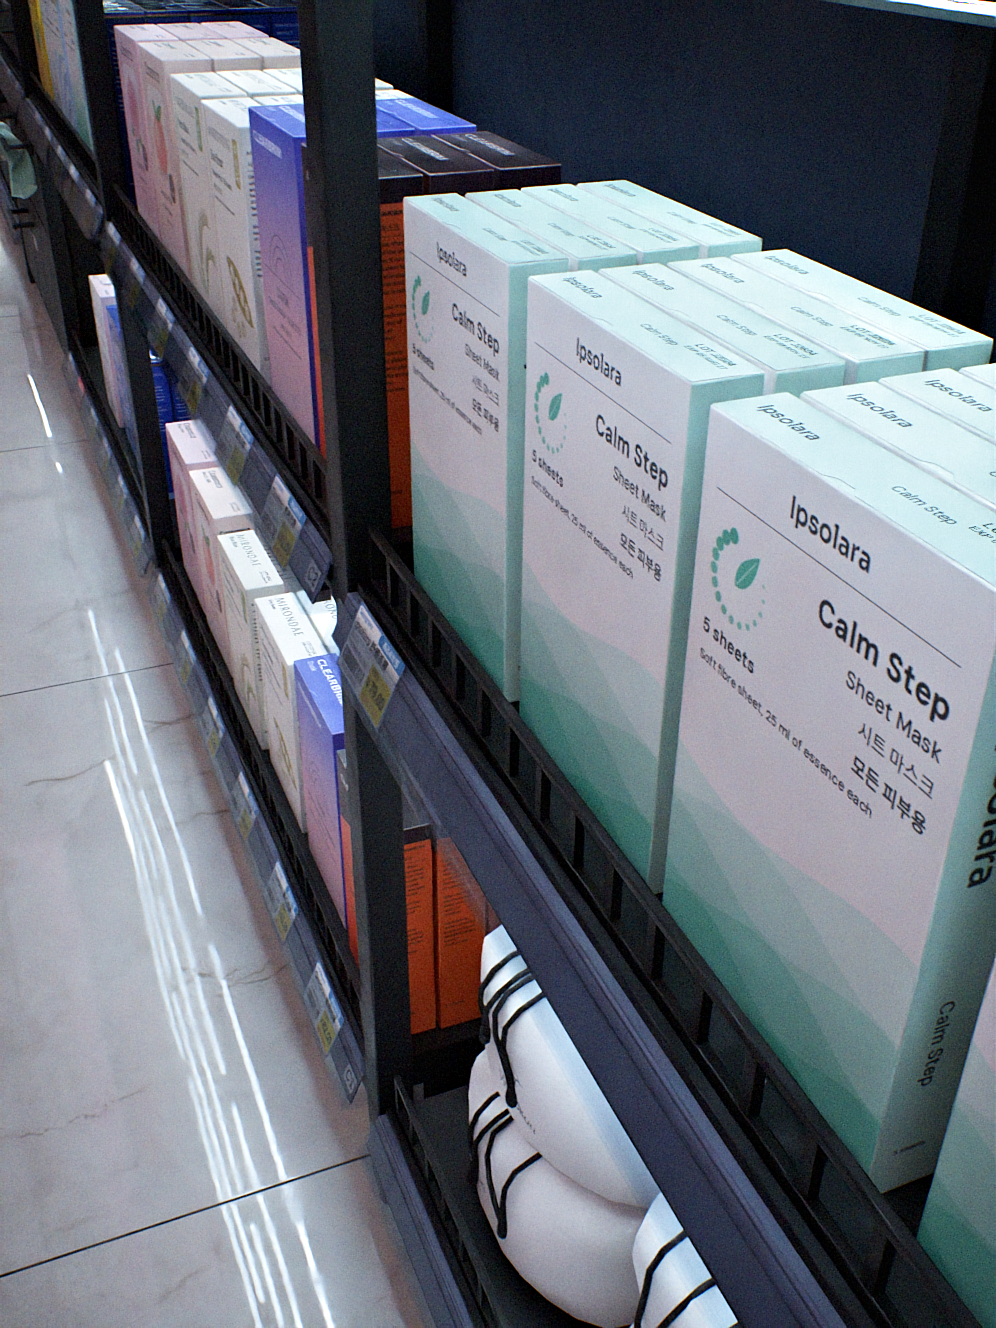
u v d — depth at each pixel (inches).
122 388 75.14
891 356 16.28
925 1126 14.81
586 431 18.34
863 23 32.81
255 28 56.09
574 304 18.02
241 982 47.01
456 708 23.71
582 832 19.47
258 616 46.66
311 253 30.16
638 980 18.02
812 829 14.53
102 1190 39.65
